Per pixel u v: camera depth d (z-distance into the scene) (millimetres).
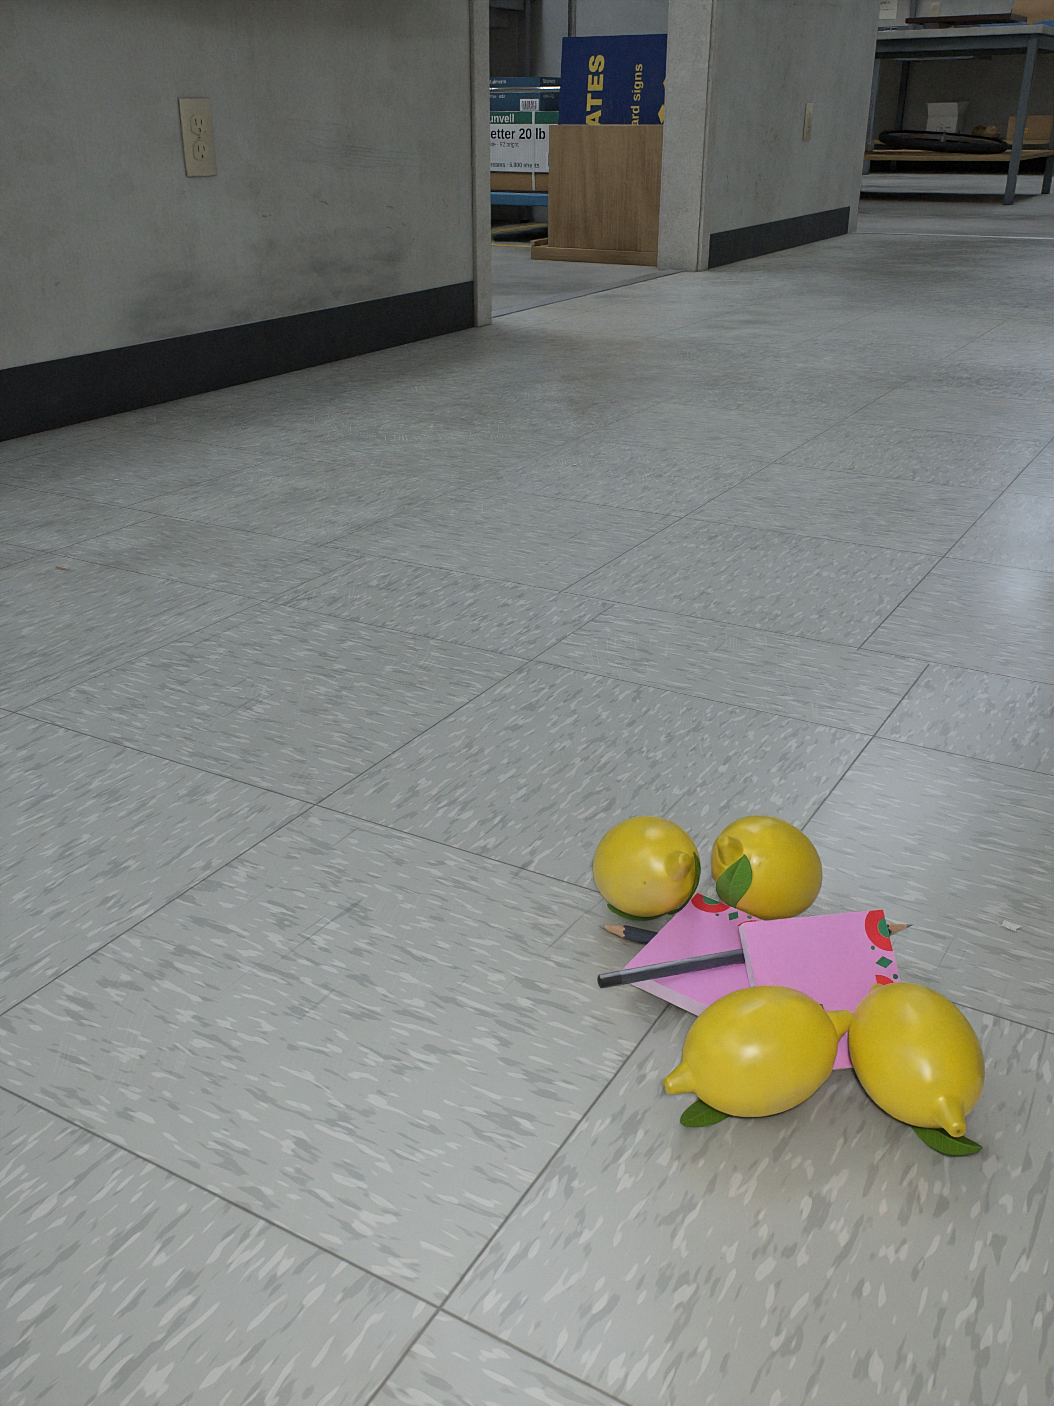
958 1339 514
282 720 1034
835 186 4869
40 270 1912
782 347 2669
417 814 894
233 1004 704
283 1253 552
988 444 1884
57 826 881
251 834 870
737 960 693
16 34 1805
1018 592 1305
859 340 2743
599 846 751
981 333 2815
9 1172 595
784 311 3147
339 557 1414
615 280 3742
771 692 1082
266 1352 508
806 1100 636
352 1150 605
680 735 1007
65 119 1899
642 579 1346
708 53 3697
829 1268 544
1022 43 6247
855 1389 494
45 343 1945
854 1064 614
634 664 1138
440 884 813
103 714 1045
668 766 959
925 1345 511
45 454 1840
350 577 1353
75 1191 584
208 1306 528
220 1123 622
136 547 1447
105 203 1989
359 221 2516
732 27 3799
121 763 966
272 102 2251
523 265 4114
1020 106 6333
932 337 2772
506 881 816
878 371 2417
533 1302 529
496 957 742
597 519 1546
